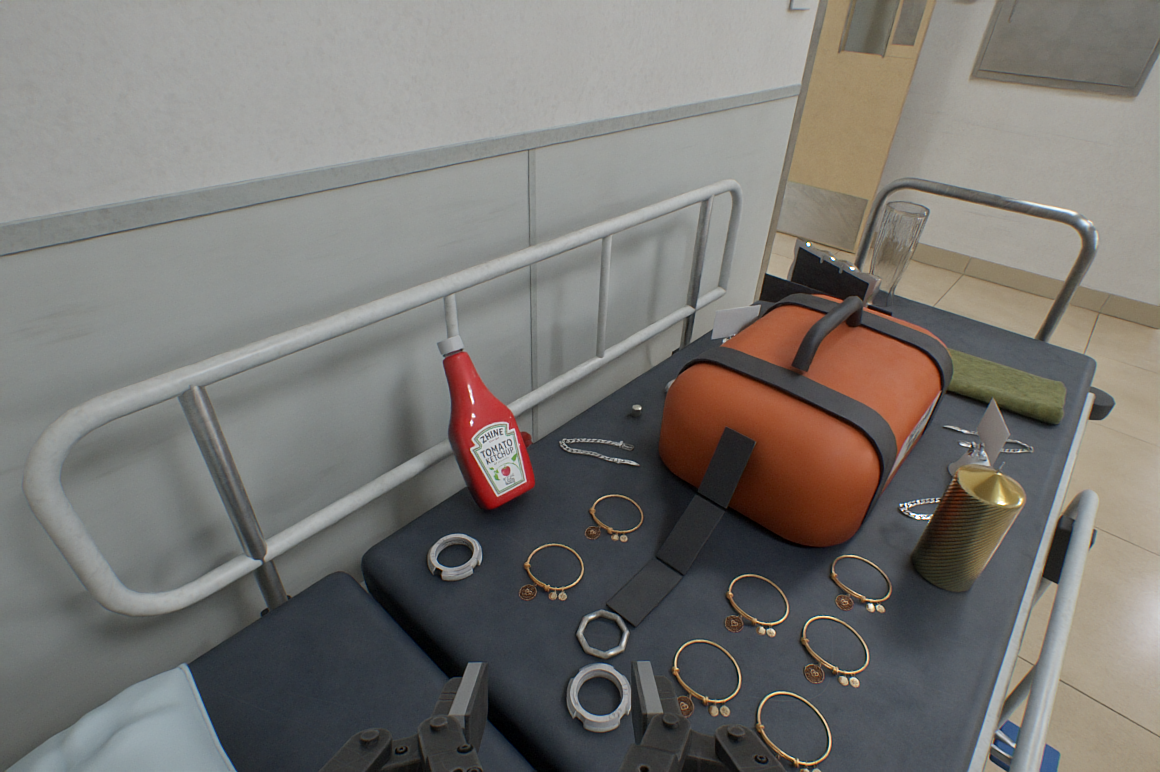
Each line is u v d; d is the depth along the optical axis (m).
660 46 0.966
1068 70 2.532
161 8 0.488
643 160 1.054
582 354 1.155
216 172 0.565
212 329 0.620
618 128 0.964
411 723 0.525
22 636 0.601
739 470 0.677
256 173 0.592
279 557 0.803
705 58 1.070
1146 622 1.410
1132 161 2.541
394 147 0.690
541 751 0.525
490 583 0.649
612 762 0.506
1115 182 2.603
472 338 0.912
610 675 0.561
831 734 0.534
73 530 0.488
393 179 0.706
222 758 0.448
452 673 0.602
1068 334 2.620
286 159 0.607
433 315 0.835
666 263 1.255
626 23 0.889
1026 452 0.881
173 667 0.748
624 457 0.830
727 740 0.169
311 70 0.592
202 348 0.620
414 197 0.737
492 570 0.663
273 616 0.605
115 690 0.701
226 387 0.655
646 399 0.948
